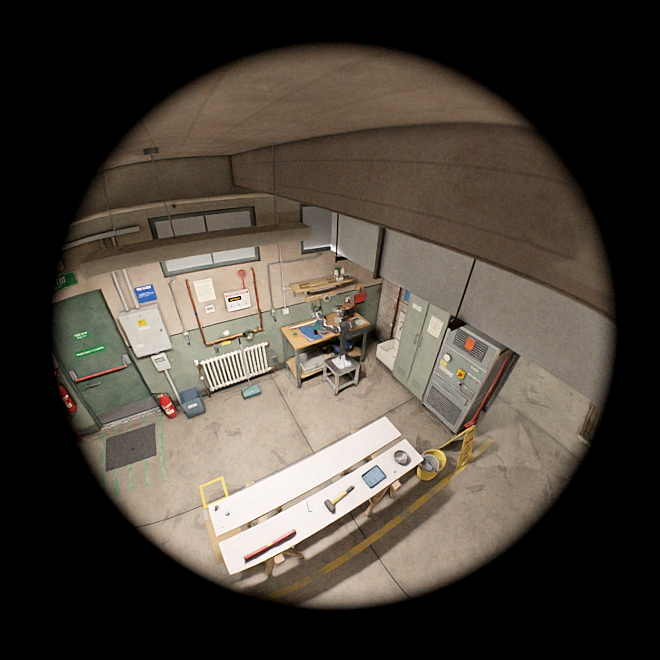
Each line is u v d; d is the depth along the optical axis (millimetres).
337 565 2152
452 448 3275
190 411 3458
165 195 2371
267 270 3422
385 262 1352
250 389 3975
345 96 414
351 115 581
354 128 783
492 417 3704
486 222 568
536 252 489
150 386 3303
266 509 1984
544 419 3631
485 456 3157
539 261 489
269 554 1693
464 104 374
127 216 2266
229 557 1637
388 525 2485
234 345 3733
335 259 1682
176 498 2568
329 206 1142
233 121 647
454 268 1002
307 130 861
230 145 1394
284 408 3776
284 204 3094
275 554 1697
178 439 3216
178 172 2329
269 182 1718
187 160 2317
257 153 1783
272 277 3513
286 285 3696
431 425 3594
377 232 1342
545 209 447
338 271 4076
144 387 3359
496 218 544
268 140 1196
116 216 2206
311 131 886
